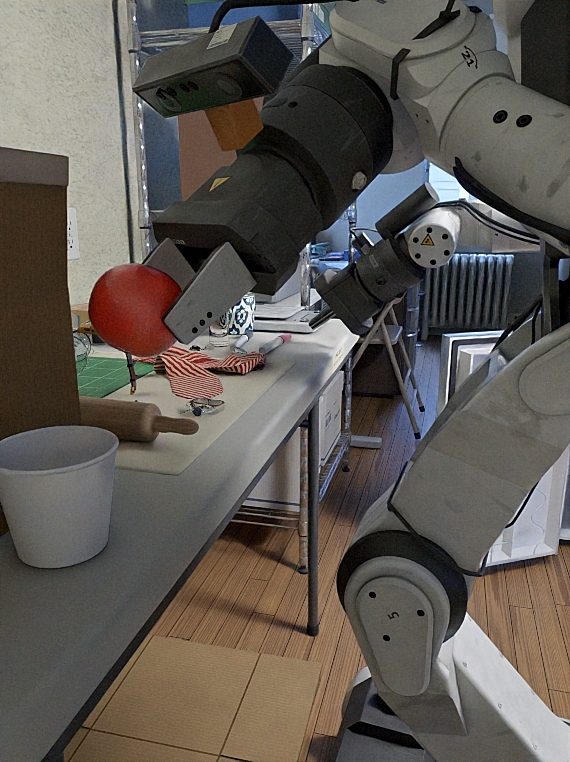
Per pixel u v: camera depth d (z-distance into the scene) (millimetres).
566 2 455
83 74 1396
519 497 624
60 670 342
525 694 758
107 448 471
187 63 359
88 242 1459
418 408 3185
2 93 1155
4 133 1167
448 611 640
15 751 311
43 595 405
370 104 404
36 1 1229
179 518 506
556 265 578
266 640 1473
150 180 1733
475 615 1561
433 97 380
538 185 341
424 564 651
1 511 476
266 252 351
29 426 502
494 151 363
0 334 463
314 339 1201
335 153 392
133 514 513
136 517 508
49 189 496
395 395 3408
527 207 353
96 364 999
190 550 507
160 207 1803
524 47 498
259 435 695
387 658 665
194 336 361
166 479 579
